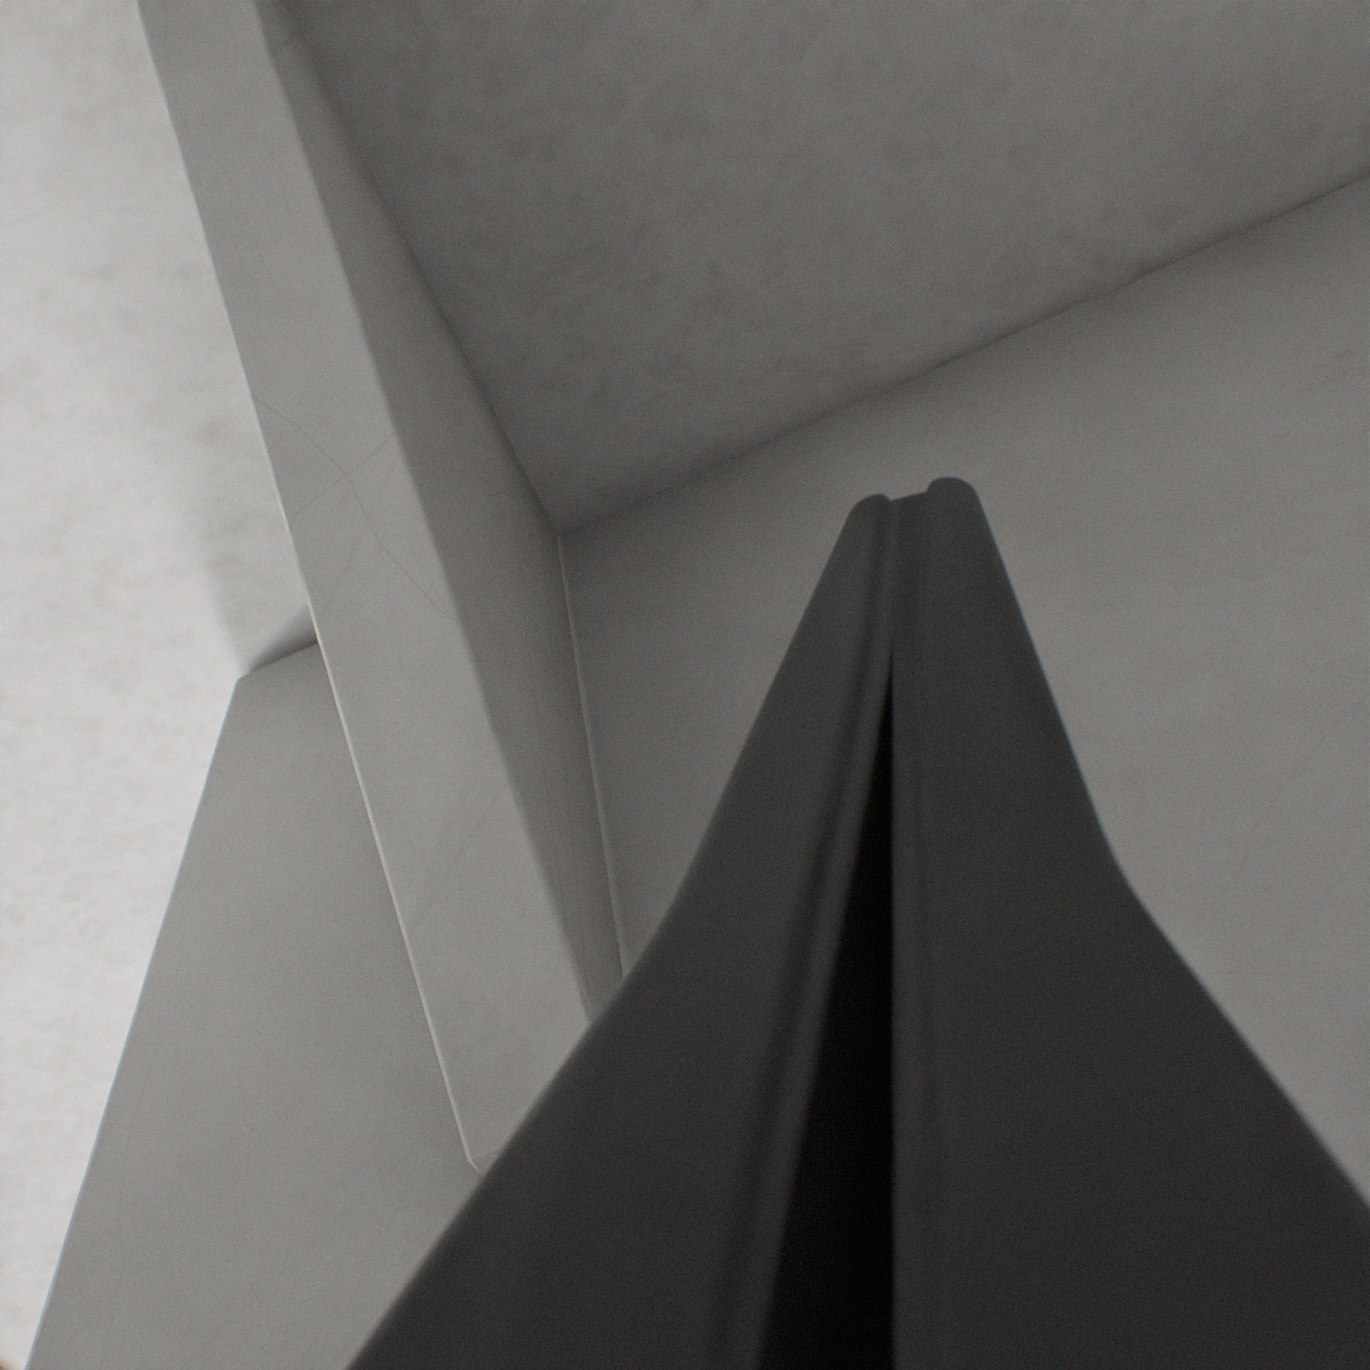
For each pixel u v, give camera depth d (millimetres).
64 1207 356
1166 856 137
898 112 238
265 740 245
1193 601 169
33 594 263
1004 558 195
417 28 220
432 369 202
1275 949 123
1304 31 240
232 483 256
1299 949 122
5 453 247
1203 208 255
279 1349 131
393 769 145
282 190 174
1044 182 248
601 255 244
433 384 198
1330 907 124
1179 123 246
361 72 222
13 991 315
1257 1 236
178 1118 167
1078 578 184
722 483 257
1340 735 141
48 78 216
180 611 269
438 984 137
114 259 232
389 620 151
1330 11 239
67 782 287
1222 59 241
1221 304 234
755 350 257
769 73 231
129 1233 153
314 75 210
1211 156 250
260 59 182
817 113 236
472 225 237
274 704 257
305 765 231
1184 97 244
